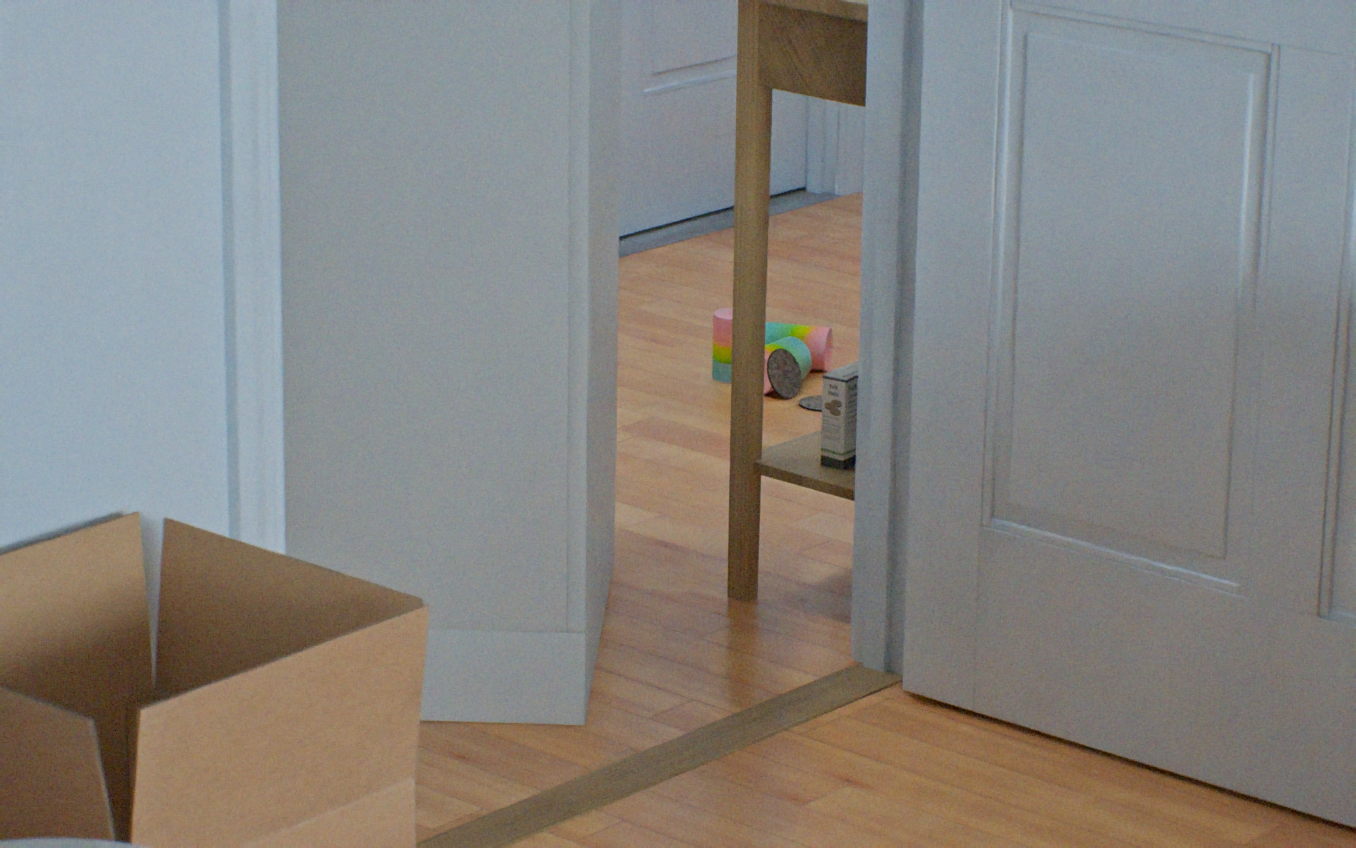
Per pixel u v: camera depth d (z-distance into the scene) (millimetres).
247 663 3752
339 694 3511
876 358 4784
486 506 4639
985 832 4428
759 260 5003
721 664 4915
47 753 3373
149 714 3327
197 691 3364
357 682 3525
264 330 3898
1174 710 4560
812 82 4870
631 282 6593
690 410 5918
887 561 4844
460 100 4497
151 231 3776
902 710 4776
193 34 3764
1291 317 4340
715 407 5934
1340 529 4368
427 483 4634
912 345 4759
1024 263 4562
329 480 4638
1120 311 4489
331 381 4602
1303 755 4457
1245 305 4384
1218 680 4511
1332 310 4304
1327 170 4270
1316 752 4445
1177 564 4521
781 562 5277
